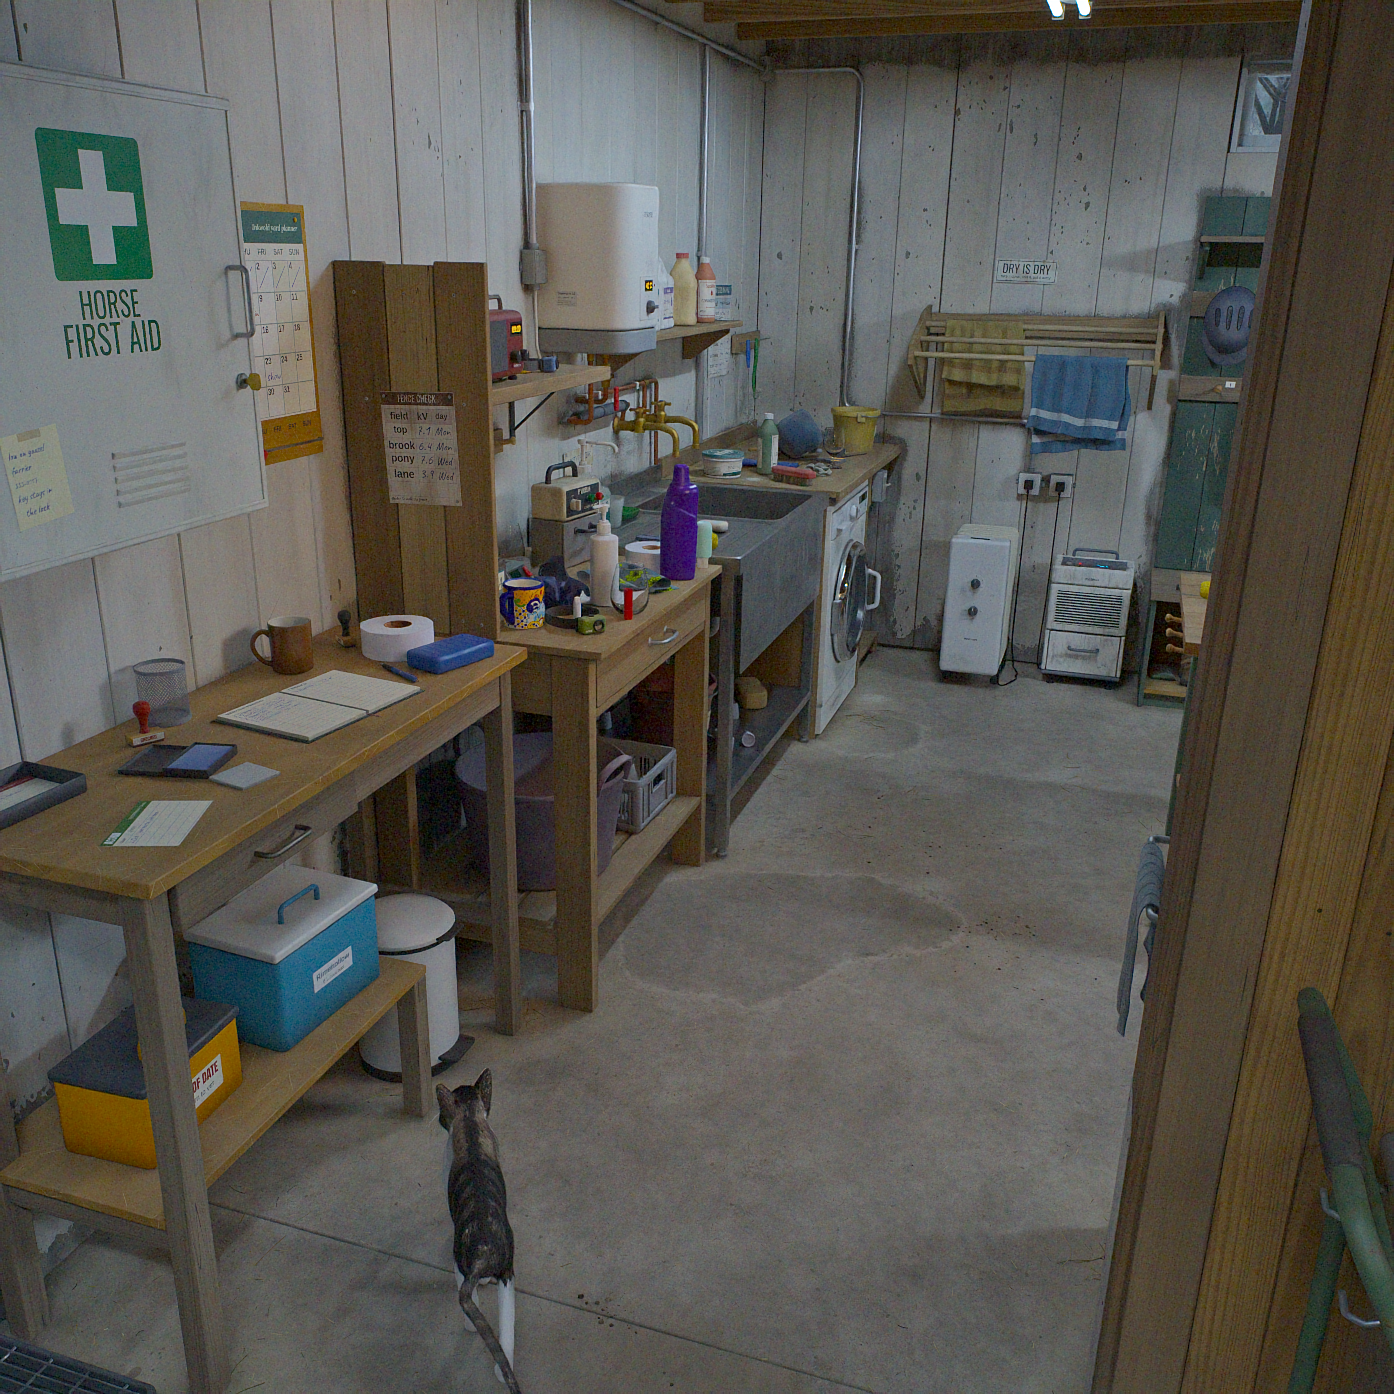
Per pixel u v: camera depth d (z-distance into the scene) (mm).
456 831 3418
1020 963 3223
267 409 2439
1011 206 5026
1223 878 1525
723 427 5216
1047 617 5227
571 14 3471
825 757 4504
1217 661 1437
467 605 2741
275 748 2088
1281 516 1382
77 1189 1934
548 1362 2052
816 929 3366
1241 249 4804
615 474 4173
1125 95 4786
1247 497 1374
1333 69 1243
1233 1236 1671
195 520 1976
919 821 4013
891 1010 3014
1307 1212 1627
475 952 3229
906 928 3379
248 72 2293
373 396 2657
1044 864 3746
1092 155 4881
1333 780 1452
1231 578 1405
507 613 2794
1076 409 4810
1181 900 1537
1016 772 4404
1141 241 4919
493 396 2759
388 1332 2103
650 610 2989
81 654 2087
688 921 3395
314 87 2474
